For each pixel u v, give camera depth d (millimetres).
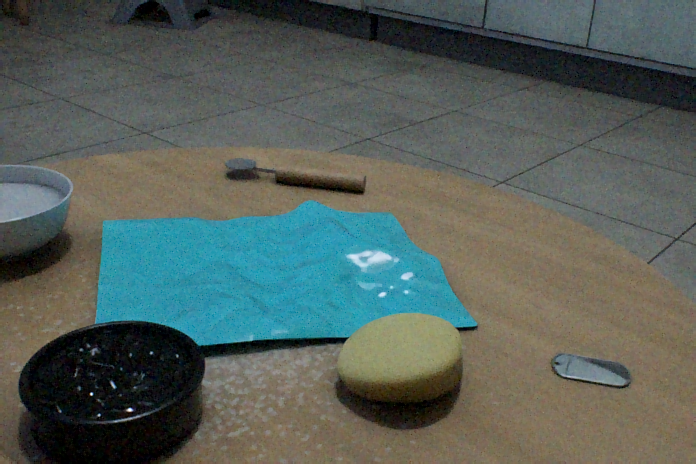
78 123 1637
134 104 1784
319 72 2159
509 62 2286
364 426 443
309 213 671
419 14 2363
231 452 417
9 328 514
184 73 2069
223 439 427
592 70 2124
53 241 633
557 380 494
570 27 2057
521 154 1606
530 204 760
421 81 2127
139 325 468
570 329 551
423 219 713
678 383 498
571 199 1393
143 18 2747
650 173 1542
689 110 1984
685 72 1915
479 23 2235
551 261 648
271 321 512
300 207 689
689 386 495
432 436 438
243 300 545
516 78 2219
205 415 444
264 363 494
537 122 1826
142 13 2815
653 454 434
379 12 2487
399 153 1571
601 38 2010
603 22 1994
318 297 545
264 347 510
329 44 2510
